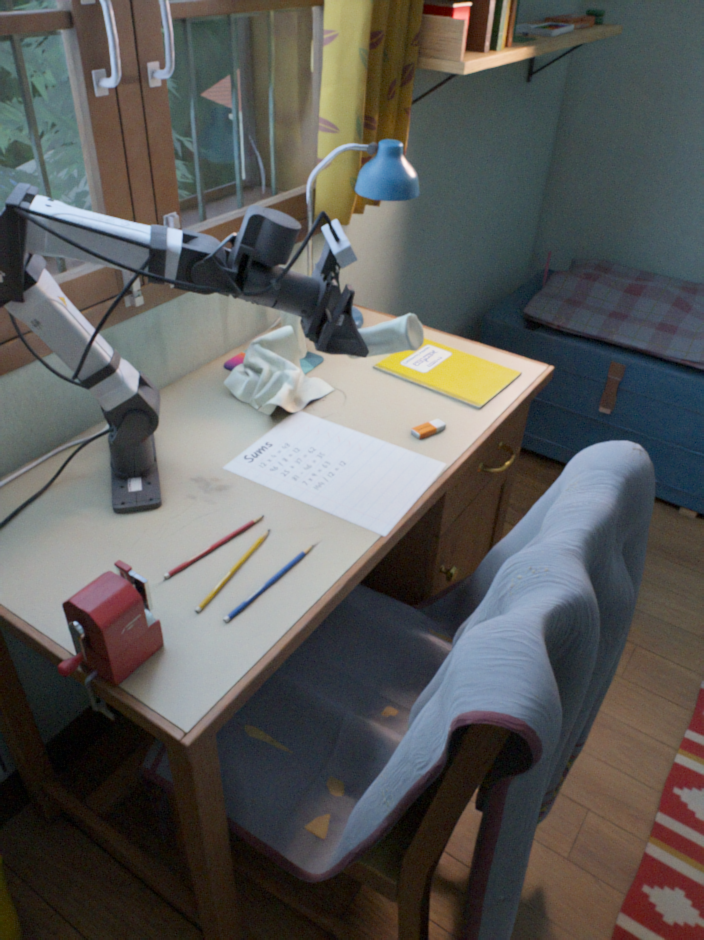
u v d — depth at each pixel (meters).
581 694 0.836
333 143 1.428
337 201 1.492
